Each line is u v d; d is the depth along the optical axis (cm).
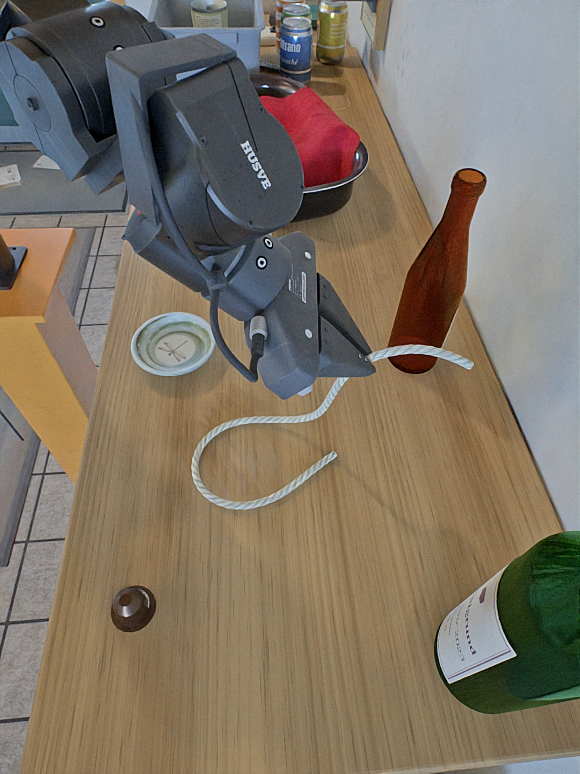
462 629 33.1
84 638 39.6
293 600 41.8
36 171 245.6
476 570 43.7
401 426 52.8
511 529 46.1
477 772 70.4
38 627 121.0
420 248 71.7
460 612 34.7
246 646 39.6
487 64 56.9
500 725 36.8
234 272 29.3
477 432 52.6
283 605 41.5
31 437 152.9
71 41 22.7
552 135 45.6
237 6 106.4
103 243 213.0
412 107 82.8
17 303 58.8
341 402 54.5
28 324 63.6
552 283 46.8
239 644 39.7
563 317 45.4
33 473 146.2
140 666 38.6
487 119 57.6
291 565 43.6
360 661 39.2
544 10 45.8
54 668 38.3
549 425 48.5
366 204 78.2
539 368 49.7
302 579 42.9
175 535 45.0
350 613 41.3
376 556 44.3
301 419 49.6
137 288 64.9
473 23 59.8
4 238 66.3
